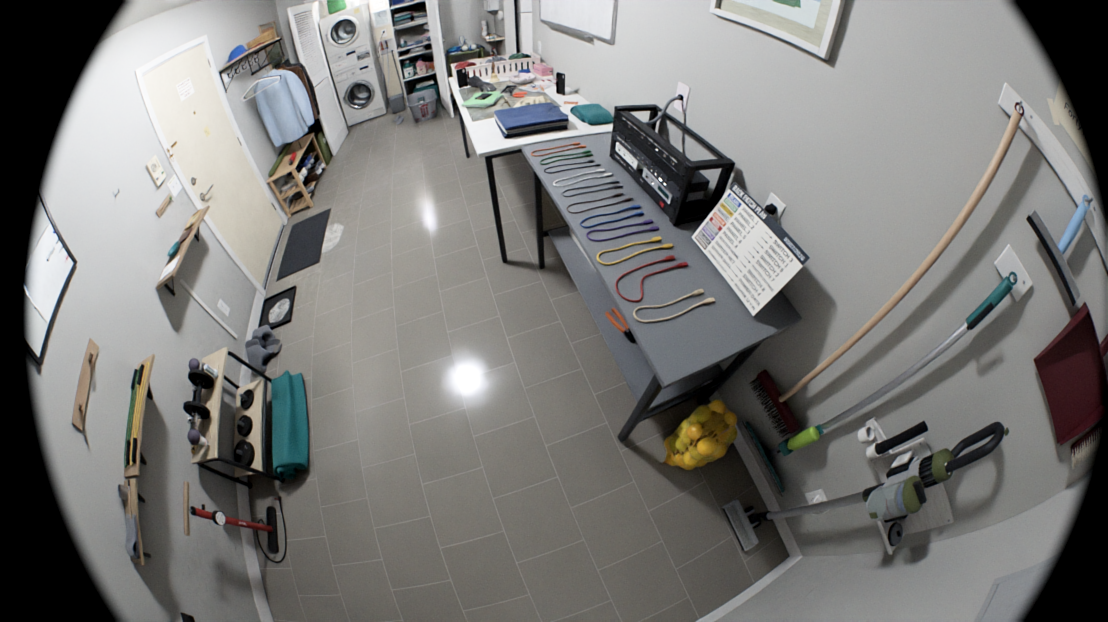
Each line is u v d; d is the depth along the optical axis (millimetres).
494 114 1561
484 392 1594
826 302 804
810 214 770
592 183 1240
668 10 891
